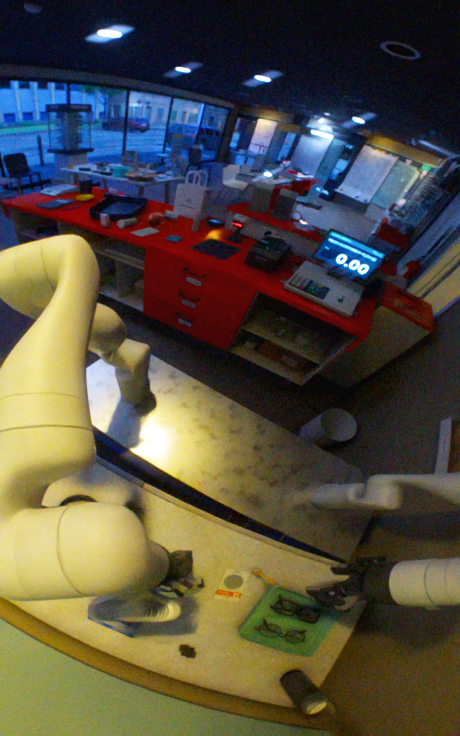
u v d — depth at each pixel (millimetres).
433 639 298
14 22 663
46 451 135
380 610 472
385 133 3689
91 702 167
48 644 275
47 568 95
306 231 1337
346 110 2777
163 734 141
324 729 203
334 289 1209
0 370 163
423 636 320
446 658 241
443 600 175
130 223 1334
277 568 513
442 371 1085
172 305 1590
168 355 1920
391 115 2153
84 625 352
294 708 266
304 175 4922
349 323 1151
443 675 213
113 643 337
